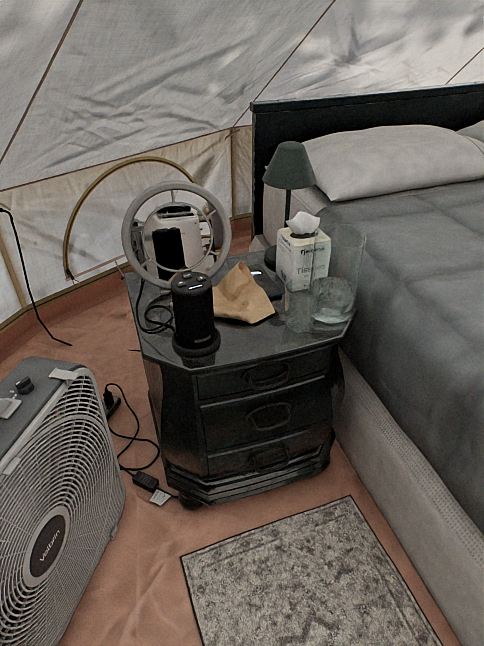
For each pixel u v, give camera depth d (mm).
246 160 2320
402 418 1033
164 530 1204
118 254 2027
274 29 1416
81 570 1056
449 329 883
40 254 1763
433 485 1000
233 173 2325
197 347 923
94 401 998
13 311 1759
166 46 1181
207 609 1054
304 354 1002
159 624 1037
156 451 1402
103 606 1067
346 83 2037
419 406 958
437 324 904
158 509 1251
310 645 1003
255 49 1472
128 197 1936
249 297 1030
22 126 1241
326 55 1766
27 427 792
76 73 1122
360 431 1255
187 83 1430
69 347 1789
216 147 2176
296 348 946
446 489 974
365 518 1225
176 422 1031
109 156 1746
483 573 882
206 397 987
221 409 1008
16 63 925
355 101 1691
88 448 999
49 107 1208
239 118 2112
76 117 1304
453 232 1176
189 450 1046
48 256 1791
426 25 1744
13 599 897
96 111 1325
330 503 1258
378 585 1096
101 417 1041
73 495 975
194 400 986
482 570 885
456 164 1462
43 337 1840
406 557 1152
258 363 933
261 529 1200
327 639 1012
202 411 999
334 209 1304
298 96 2046
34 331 1866
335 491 1294
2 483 741
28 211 1658
